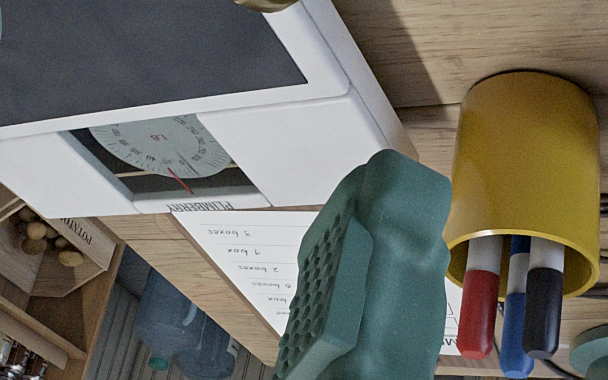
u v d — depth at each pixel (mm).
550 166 394
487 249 407
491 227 384
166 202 534
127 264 3077
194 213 639
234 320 843
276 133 438
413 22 415
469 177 410
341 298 125
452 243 401
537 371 806
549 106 412
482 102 430
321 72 386
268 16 359
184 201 528
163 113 443
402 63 445
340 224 140
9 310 2286
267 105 421
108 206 556
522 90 418
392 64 447
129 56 402
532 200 385
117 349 3255
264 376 3077
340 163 451
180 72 406
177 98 426
